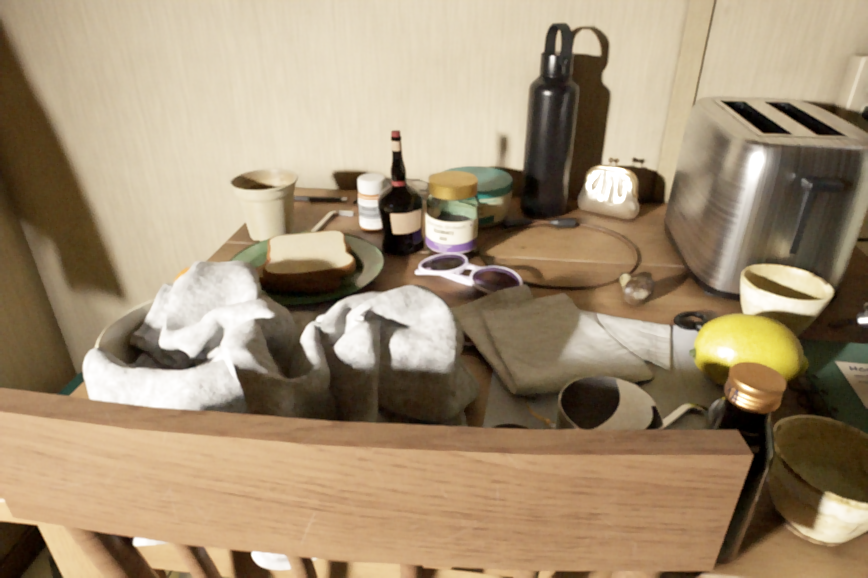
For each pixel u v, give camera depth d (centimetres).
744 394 36.3
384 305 53.0
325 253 75.1
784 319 61.6
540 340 63.1
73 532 38.3
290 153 104.4
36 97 105.1
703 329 57.1
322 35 94.1
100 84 102.5
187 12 94.9
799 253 66.6
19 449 33.7
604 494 31.0
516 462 29.9
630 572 36.3
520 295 70.5
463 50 92.7
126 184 111.4
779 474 41.9
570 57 82.7
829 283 68.2
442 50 93.0
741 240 67.2
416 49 93.4
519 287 71.0
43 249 120.9
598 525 32.1
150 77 100.8
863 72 83.9
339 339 52.5
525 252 83.3
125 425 31.5
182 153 106.9
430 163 102.2
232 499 33.0
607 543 32.9
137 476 33.1
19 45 100.9
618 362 59.7
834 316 68.8
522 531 32.4
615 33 88.9
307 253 75.1
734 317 55.6
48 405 32.8
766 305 61.9
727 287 70.2
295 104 100.0
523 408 55.0
